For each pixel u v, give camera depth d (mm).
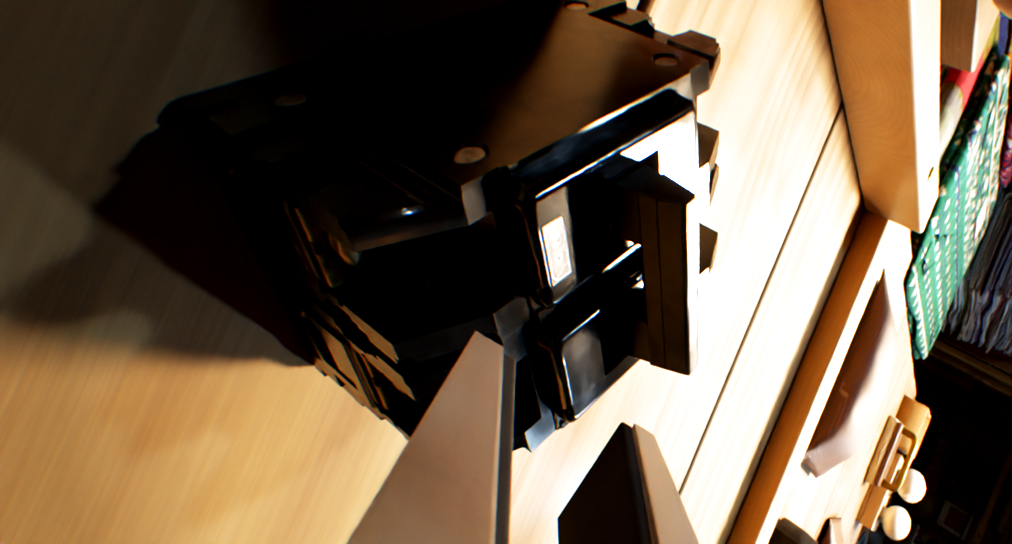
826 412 518
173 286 105
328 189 85
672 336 121
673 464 310
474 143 95
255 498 130
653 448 80
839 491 900
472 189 87
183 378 111
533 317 107
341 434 143
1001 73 963
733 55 228
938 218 967
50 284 92
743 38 230
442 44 121
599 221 109
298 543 143
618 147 105
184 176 101
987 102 958
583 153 100
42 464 98
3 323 89
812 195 346
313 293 105
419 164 90
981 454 7985
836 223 400
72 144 89
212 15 97
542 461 214
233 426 121
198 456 118
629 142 107
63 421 99
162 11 92
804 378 436
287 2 105
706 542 398
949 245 1121
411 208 83
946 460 7823
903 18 251
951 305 4210
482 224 94
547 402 119
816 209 359
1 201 85
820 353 435
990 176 1212
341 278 100
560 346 110
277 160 89
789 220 330
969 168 1018
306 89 103
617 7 147
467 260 101
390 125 96
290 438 132
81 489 104
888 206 413
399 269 105
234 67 102
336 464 144
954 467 7776
